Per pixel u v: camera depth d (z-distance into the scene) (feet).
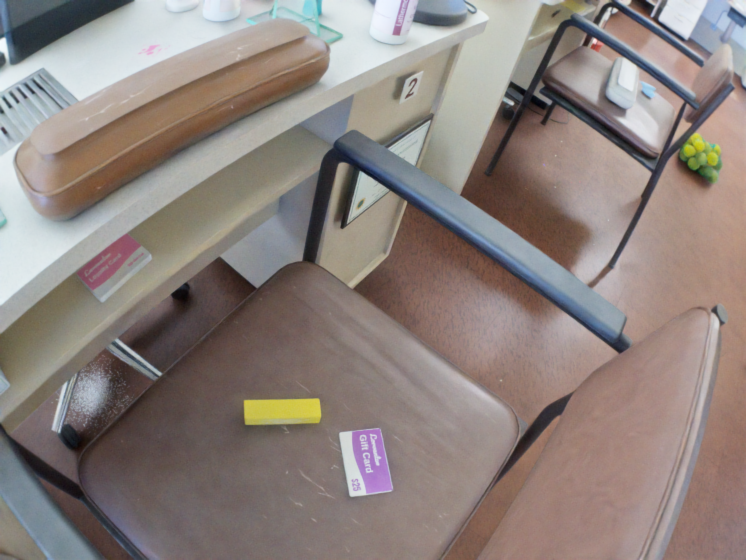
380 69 1.991
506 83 4.081
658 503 0.901
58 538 0.946
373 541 1.819
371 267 4.240
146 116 1.263
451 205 1.897
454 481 2.043
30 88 1.630
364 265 4.163
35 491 0.997
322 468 1.954
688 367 1.174
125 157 1.228
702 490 3.760
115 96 1.221
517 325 4.475
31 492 0.991
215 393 2.056
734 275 5.778
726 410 4.377
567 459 1.391
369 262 4.229
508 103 6.256
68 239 1.189
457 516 1.964
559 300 1.776
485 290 4.634
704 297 5.326
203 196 2.104
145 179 1.363
